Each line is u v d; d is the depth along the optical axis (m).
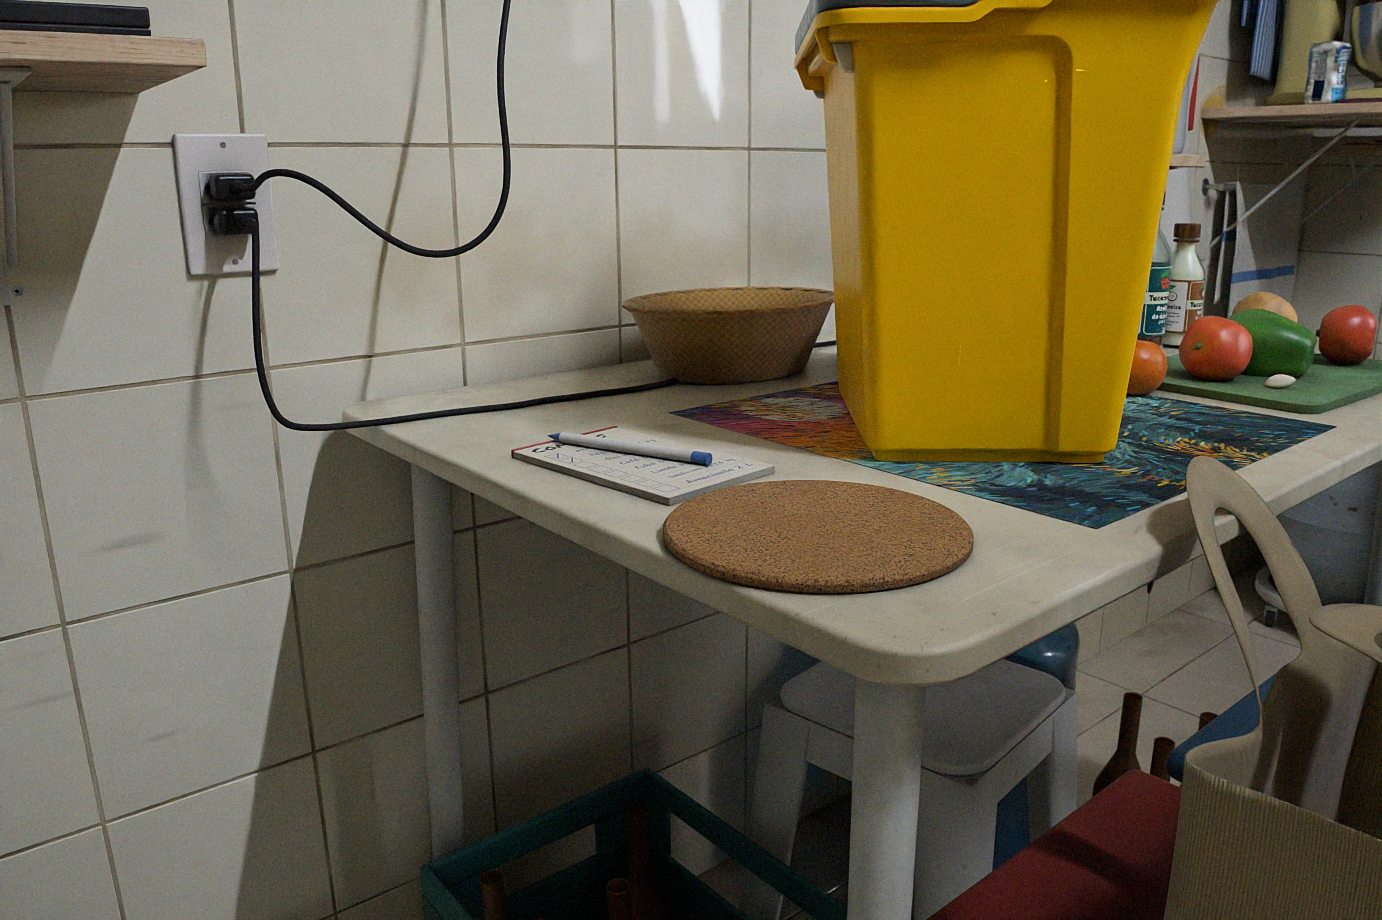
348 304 0.965
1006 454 0.741
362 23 0.921
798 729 1.045
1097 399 0.714
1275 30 2.016
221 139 0.858
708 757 1.406
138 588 0.892
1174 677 1.997
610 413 0.915
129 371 0.854
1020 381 0.718
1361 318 1.046
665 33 1.132
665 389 1.018
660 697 1.325
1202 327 0.983
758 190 1.264
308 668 1.010
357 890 1.093
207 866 0.980
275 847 1.022
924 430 0.733
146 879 0.944
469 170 1.016
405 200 0.981
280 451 0.951
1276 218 2.140
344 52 0.916
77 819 0.894
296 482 0.966
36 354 0.807
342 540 1.007
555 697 1.216
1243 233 2.047
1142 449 0.773
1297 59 1.963
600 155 1.110
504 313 1.073
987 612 0.488
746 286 1.189
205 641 0.939
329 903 1.074
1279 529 0.650
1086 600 0.521
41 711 0.859
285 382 0.941
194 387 0.891
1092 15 0.634
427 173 0.989
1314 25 1.930
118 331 0.843
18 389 0.805
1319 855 0.450
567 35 1.055
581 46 1.068
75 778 0.887
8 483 0.812
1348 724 0.667
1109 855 0.767
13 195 0.729
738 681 1.414
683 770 1.380
